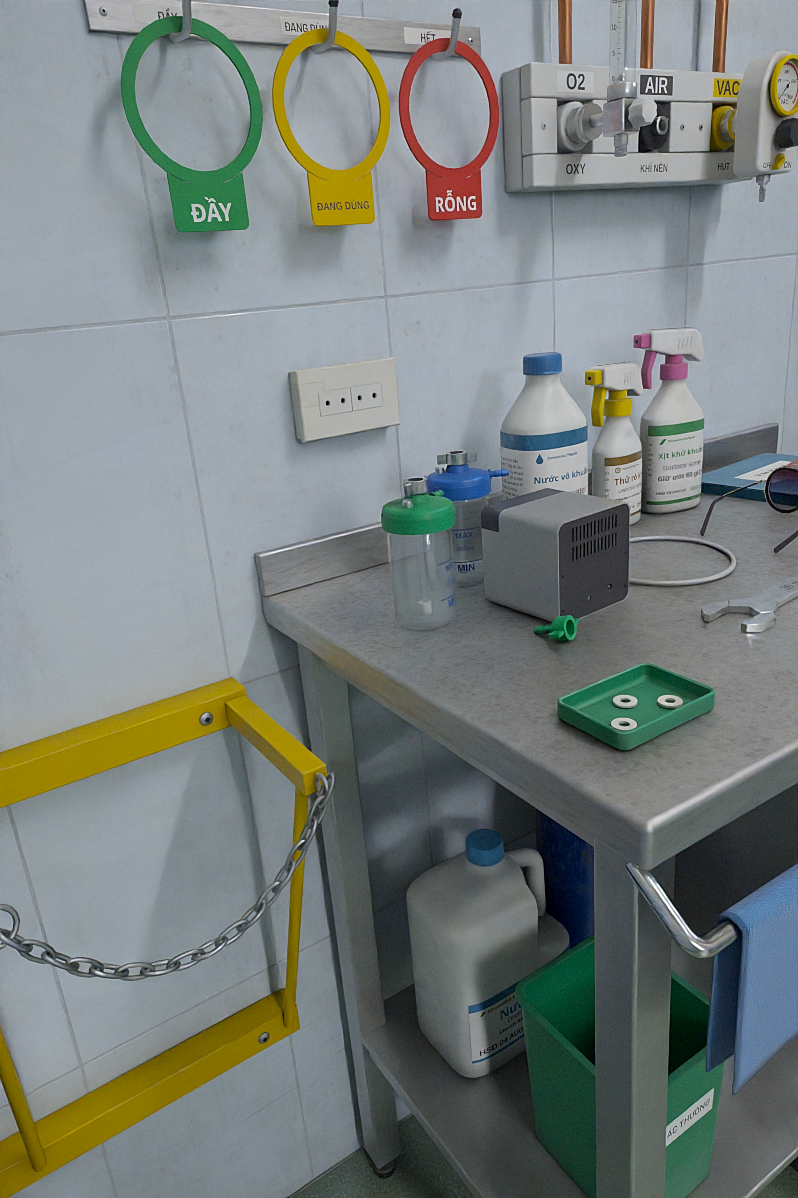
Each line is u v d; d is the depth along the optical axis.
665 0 1.049
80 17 0.723
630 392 1.051
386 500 1.013
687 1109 0.847
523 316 1.054
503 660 0.739
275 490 0.931
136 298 0.802
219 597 0.927
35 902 0.903
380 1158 1.216
